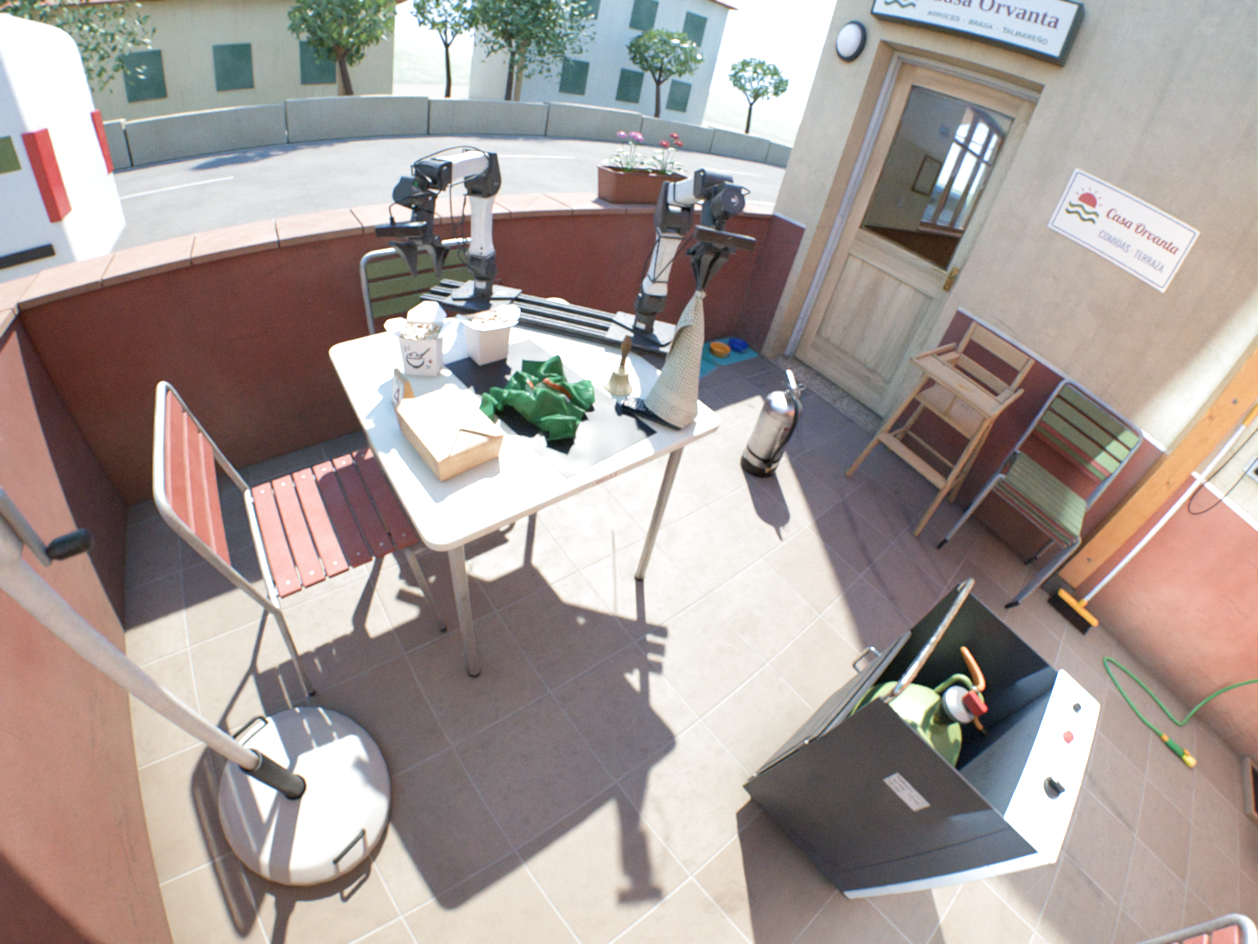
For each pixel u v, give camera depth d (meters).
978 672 0.883
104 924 0.464
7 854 0.364
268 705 1.107
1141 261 1.439
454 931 0.826
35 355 0.926
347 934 0.753
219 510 0.877
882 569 1.998
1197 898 0.894
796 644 1.647
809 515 2.175
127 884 0.580
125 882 0.578
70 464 1.041
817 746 0.888
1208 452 1.333
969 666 0.969
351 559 1.071
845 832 0.888
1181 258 1.304
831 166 2.450
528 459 1.034
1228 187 1.074
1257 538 1.267
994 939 0.891
